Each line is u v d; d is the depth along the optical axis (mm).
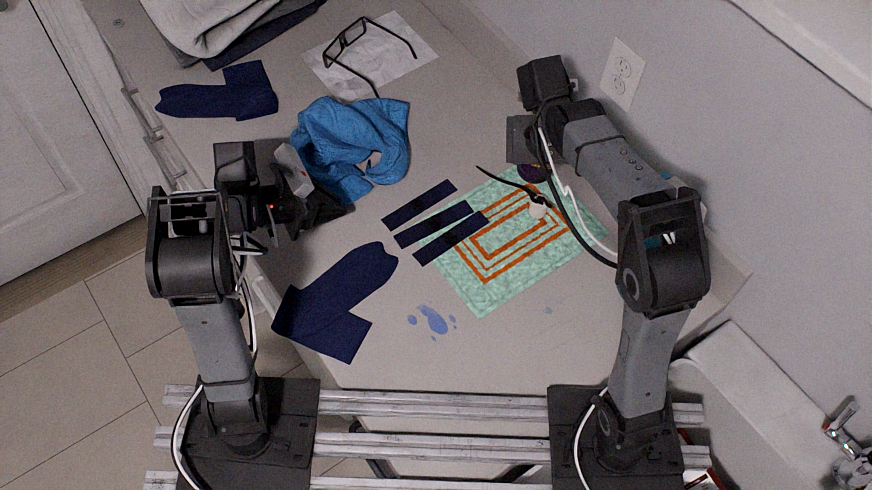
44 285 2280
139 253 2351
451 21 1563
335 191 1333
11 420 2069
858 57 814
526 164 1232
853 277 1024
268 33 1555
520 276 1281
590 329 1237
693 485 1139
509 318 1245
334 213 1232
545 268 1290
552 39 1332
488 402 1138
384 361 1202
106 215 2315
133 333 2210
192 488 1058
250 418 985
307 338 1215
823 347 1140
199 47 1424
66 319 2229
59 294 2272
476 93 1501
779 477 1190
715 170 1148
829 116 931
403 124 1433
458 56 1553
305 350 1926
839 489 1139
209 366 922
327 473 2009
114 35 1567
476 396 1142
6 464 2007
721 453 1293
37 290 2271
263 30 1555
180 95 1479
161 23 1462
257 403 984
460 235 1320
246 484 1062
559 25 1296
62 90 1899
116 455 2024
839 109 914
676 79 1122
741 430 1217
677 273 792
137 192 2258
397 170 1340
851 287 1036
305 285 1270
